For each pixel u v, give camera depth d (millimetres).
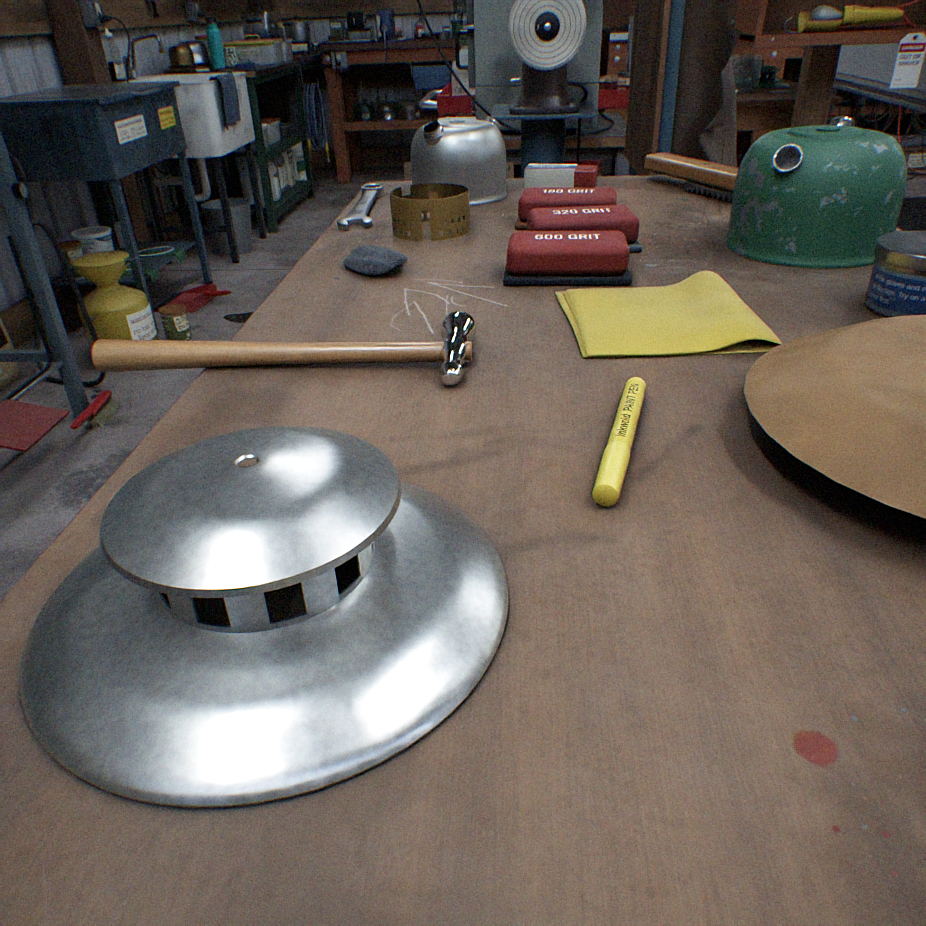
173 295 3575
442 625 303
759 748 266
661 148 1541
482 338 602
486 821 246
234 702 269
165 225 4296
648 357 558
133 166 2947
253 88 4137
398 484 316
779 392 429
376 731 268
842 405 393
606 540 372
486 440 461
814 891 223
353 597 307
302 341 610
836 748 265
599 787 255
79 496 2098
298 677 277
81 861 239
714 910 220
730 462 429
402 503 373
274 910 224
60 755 269
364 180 5808
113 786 258
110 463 2248
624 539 372
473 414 491
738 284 691
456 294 695
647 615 326
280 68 4489
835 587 337
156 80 3966
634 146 1766
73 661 292
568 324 621
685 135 1558
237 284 3690
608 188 887
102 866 238
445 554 339
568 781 258
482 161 972
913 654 301
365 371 555
